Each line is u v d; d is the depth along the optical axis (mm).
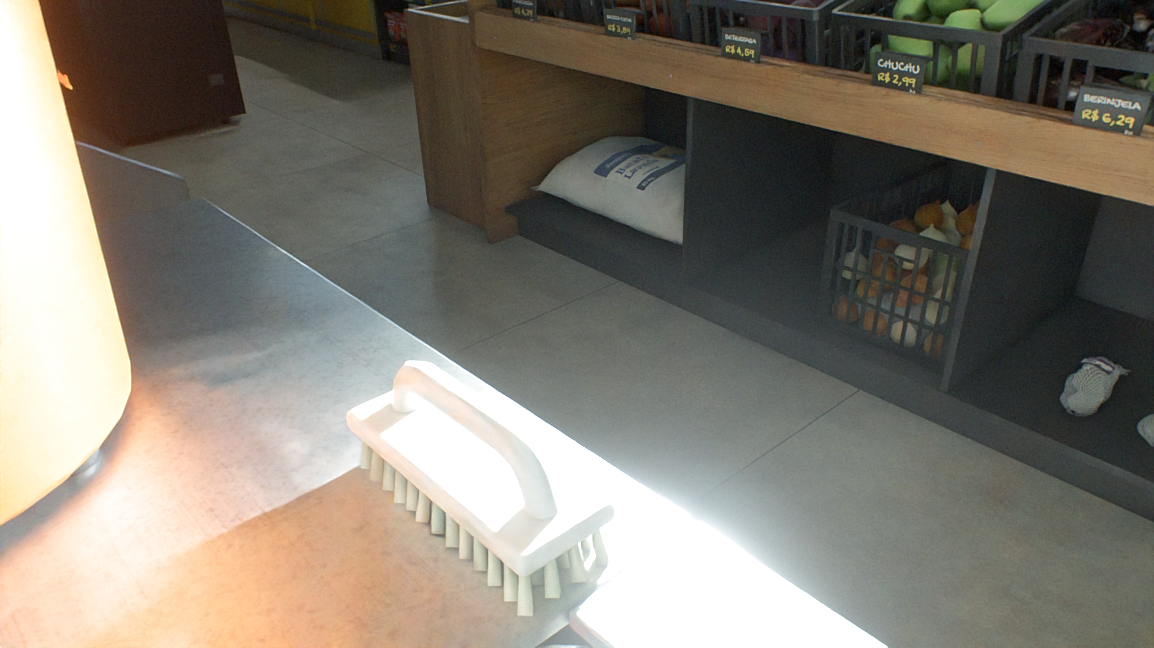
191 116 4211
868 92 1743
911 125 1699
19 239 427
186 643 394
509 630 396
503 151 2887
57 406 466
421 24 2949
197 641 395
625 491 478
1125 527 1722
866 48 1763
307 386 579
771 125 2452
